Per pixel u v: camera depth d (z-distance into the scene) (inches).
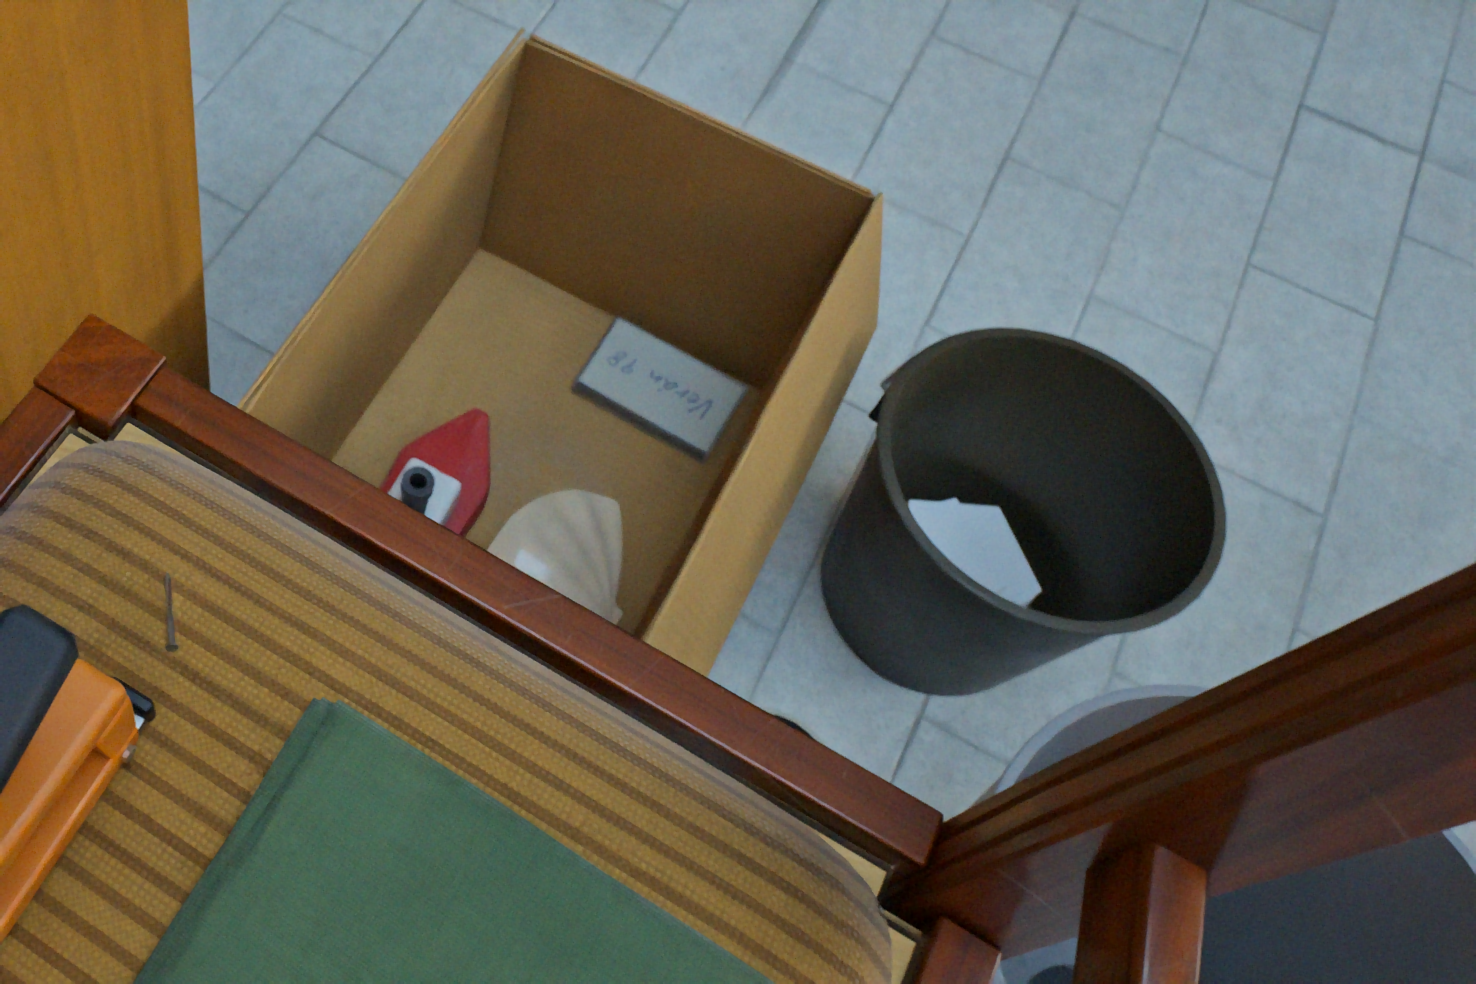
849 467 41.81
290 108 48.56
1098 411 35.90
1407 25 51.80
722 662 38.60
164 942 17.45
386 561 22.03
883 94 49.49
